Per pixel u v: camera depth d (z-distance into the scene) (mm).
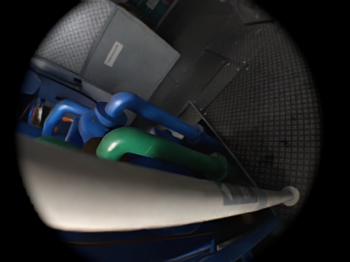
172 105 1518
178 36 2088
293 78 675
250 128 792
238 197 127
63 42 1297
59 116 612
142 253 445
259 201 168
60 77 1518
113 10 1232
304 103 600
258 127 757
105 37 1387
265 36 892
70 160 50
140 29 1437
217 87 1104
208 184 109
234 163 1374
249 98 858
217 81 1126
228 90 1009
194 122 1166
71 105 600
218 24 1388
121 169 65
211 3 1682
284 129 647
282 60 751
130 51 1560
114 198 54
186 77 1500
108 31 1358
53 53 1326
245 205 137
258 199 169
